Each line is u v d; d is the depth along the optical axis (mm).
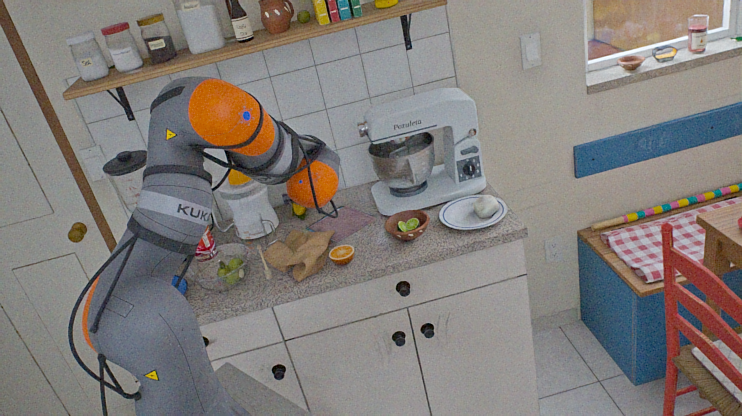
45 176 1945
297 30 1688
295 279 1673
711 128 2239
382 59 1937
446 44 1950
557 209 2315
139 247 1082
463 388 1944
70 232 1983
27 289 2105
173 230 1079
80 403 2372
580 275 2457
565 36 2010
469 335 1848
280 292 1632
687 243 2140
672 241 1540
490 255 1727
